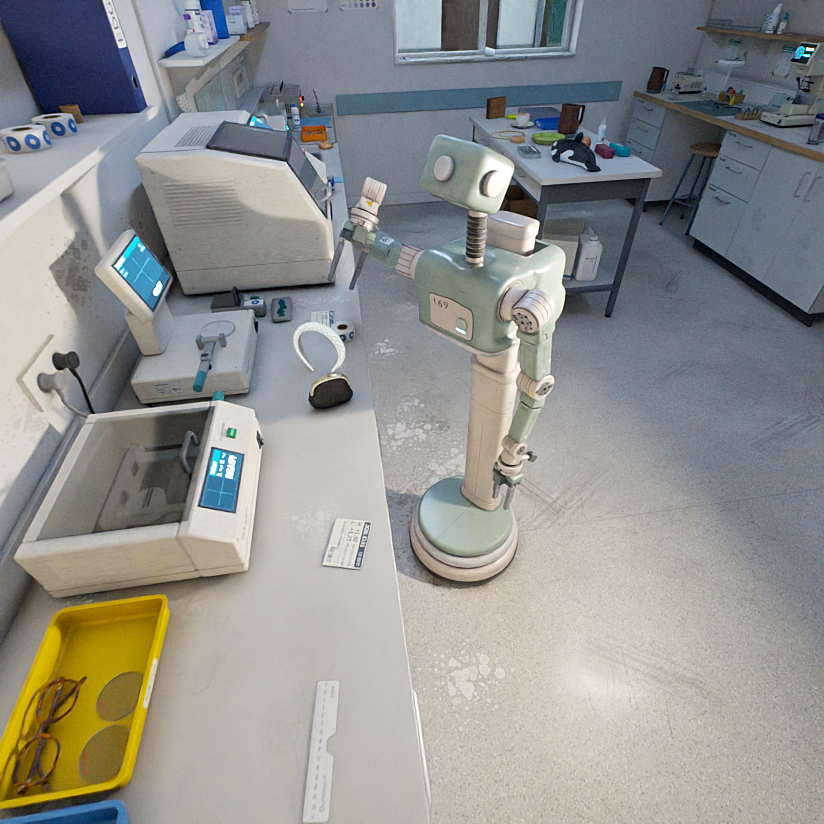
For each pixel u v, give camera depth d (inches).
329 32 152.84
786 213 118.00
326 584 32.60
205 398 47.60
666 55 170.79
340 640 29.81
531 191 106.81
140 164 51.94
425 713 57.83
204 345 48.92
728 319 122.14
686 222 170.34
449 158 35.85
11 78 38.12
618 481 83.75
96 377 45.45
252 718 26.73
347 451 41.82
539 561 72.58
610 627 65.02
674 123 159.53
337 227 80.23
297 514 36.96
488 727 56.62
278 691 27.73
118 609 30.46
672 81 176.52
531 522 77.81
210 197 55.03
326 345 54.14
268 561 33.99
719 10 160.67
